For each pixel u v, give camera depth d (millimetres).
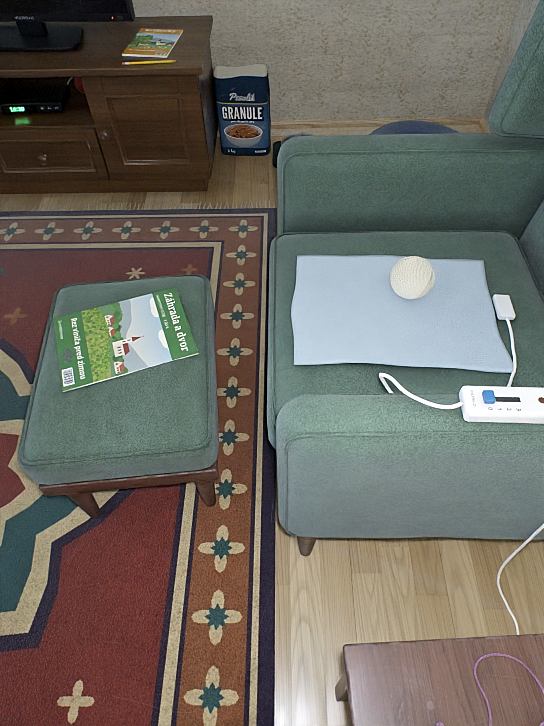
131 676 1049
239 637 1088
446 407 687
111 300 1192
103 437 982
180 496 1282
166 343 1103
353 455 709
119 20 1707
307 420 698
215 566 1177
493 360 954
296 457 731
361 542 1209
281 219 1262
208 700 1021
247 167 2173
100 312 1162
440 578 1157
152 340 1109
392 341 988
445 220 1241
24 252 1859
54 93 1881
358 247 1169
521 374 945
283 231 1283
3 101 1852
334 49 2051
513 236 1212
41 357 1114
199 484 1139
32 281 1766
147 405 1012
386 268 1111
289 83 2155
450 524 907
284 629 1101
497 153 1114
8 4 1689
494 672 693
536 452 706
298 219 1239
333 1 1921
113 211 1997
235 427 1399
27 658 1072
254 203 2019
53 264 1817
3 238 1910
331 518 886
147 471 1007
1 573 1178
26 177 1962
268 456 1344
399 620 1107
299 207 1210
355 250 1162
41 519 1253
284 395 938
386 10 1943
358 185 1160
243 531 1225
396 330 1005
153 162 1910
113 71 1644
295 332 1007
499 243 1177
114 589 1151
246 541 1210
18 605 1135
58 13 1702
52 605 1134
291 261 1159
